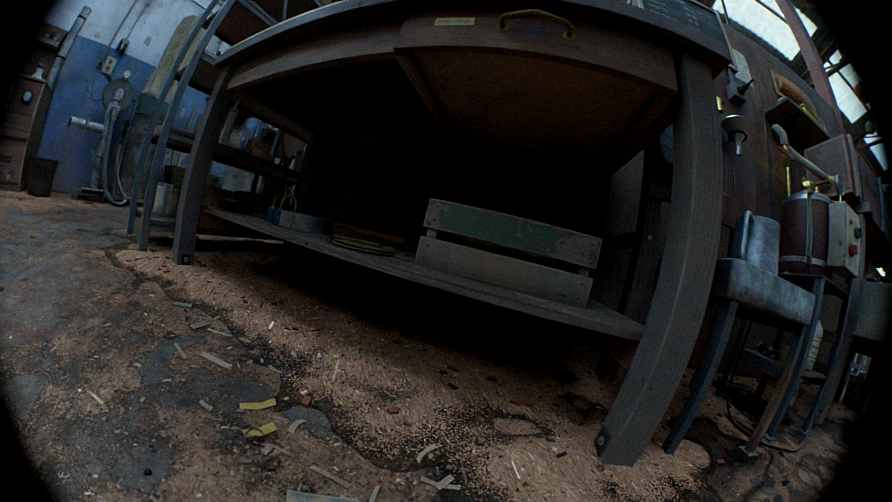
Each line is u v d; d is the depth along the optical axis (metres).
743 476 0.153
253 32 0.840
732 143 0.476
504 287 0.541
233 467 0.175
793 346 0.198
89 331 0.185
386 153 1.205
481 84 0.488
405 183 1.175
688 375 0.725
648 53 0.269
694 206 0.261
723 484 0.163
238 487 0.154
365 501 0.203
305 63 0.492
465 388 0.511
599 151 0.609
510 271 0.538
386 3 0.370
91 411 0.094
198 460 0.156
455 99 0.580
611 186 0.925
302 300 0.777
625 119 0.422
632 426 0.280
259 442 0.229
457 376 0.552
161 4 0.859
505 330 0.992
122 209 1.090
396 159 1.190
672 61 0.256
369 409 0.376
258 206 1.246
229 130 0.923
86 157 0.879
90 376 0.129
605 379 0.639
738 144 0.416
